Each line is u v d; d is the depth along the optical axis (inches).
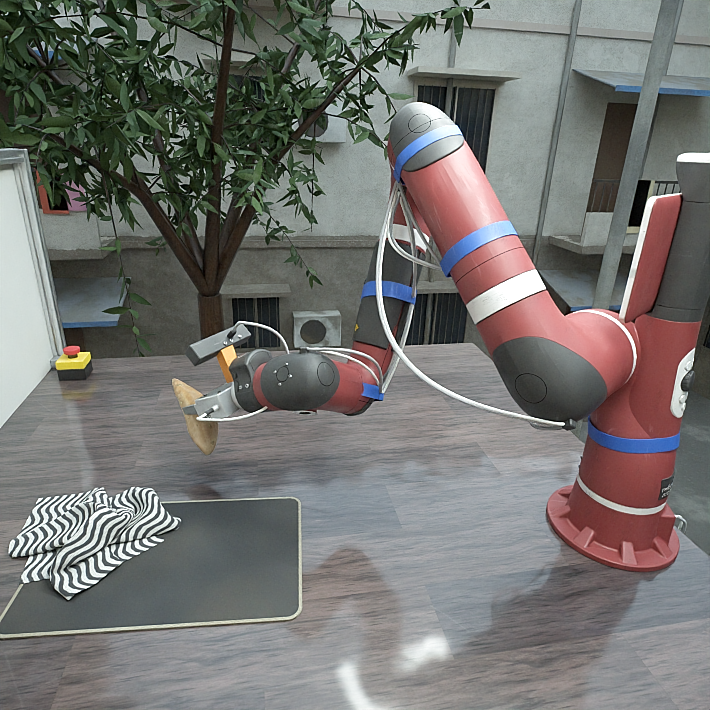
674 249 26.88
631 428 30.52
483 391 53.80
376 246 35.16
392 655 25.70
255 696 23.61
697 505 273.20
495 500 37.24
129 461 40.35
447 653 25.89
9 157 46.29
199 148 148.86
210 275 195.67
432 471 40.32
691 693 24.35
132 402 49.30
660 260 26.62
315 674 24.67
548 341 25.60
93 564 30.05
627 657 25.99
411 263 34.24
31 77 156.66
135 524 32.35
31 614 27.14
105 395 50.46
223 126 157.62
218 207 176.65
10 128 138.84
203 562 30.82
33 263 52.46
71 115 150.68
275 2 132.21
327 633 26.74
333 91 166.51
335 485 38.31
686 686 24.66
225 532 33.22
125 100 119.14
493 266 26.25
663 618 28.23
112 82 125.02
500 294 26.15
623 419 30.77
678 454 318.94
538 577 30.66
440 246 28.18
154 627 26.64
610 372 26.73
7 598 28.16
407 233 34.14
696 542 247.15
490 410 27.65
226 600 28.33
